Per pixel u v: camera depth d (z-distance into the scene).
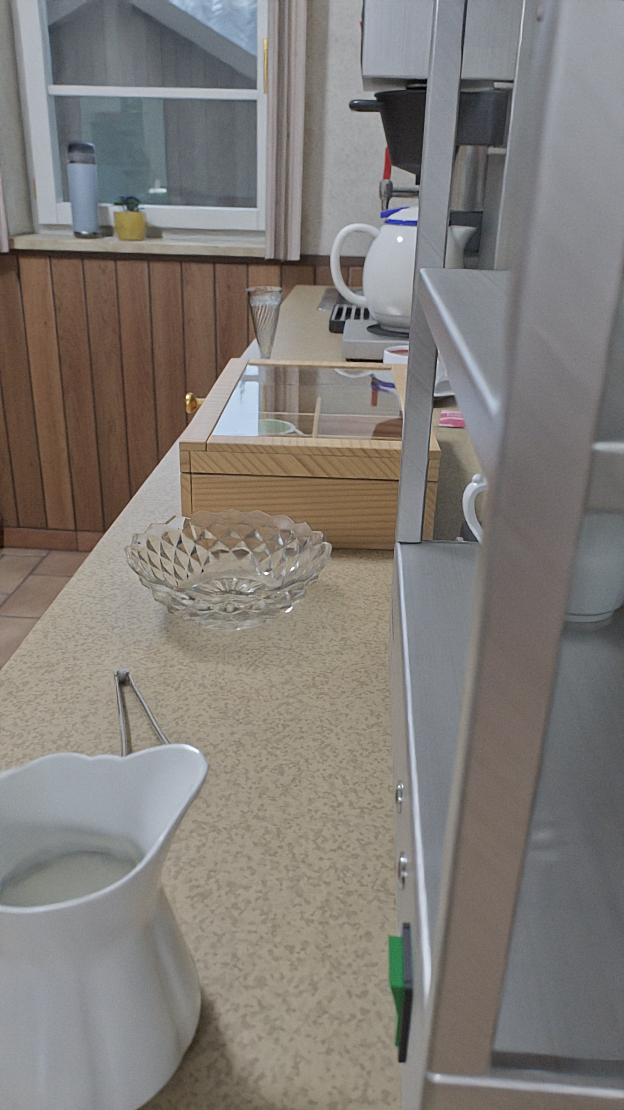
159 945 0.266
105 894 0.233
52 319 2.540
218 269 2.448
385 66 1.208
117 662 0.518
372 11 1.182
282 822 0.393
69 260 2.467
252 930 0.336
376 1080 0.281
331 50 2.210
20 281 2.502
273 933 0.335
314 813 0.399
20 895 0.281
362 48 1.204
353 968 0.321
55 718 0.463
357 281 2.436
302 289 2.305
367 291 1.405
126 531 0.708
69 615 0.571
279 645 0.542
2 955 0.240
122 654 0.526
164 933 0.268
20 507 2.800
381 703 0.484
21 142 2.503
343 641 0.549
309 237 2.401
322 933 0.335
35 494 2.777
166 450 2.684
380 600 0.604
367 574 0.643
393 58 1.203
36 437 2.698
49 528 2.824
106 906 0.235
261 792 0.412
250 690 0.493
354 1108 0.272
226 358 2.552
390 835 0.387
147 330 2.534
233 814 0.397
